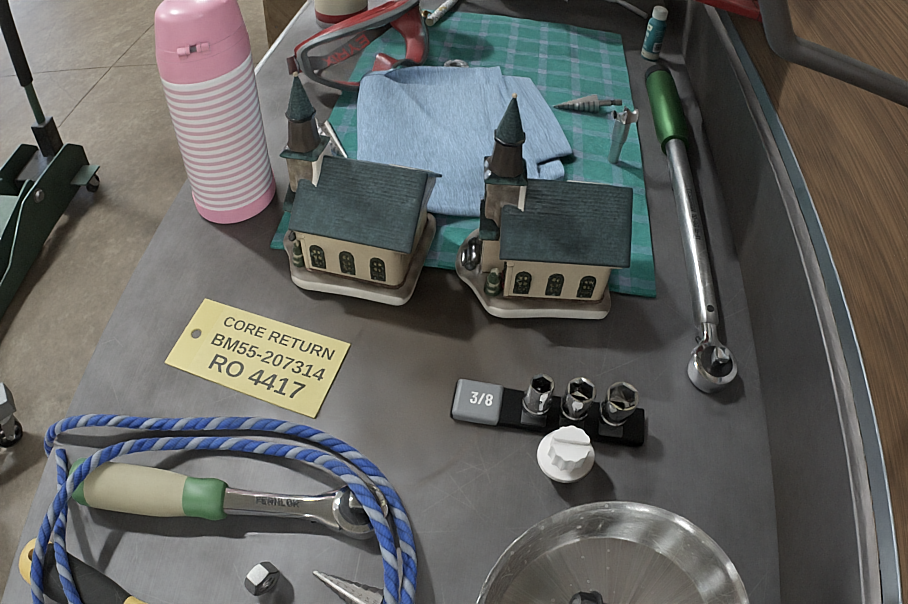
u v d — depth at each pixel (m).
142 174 1.790
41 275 1.523
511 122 0.360
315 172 0.403
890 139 0.268
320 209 0.407
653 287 0.466
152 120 1.970
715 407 0.408
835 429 0.305
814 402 0.335
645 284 0.468
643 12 0.765
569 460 0.344
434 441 0.385
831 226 0.336
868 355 0.282
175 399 0.389
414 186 0.400
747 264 0.472
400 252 0.407
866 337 0.286
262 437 0.378
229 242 0.477
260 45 2.290
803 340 0.361
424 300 0.451
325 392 0.400
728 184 0.531
